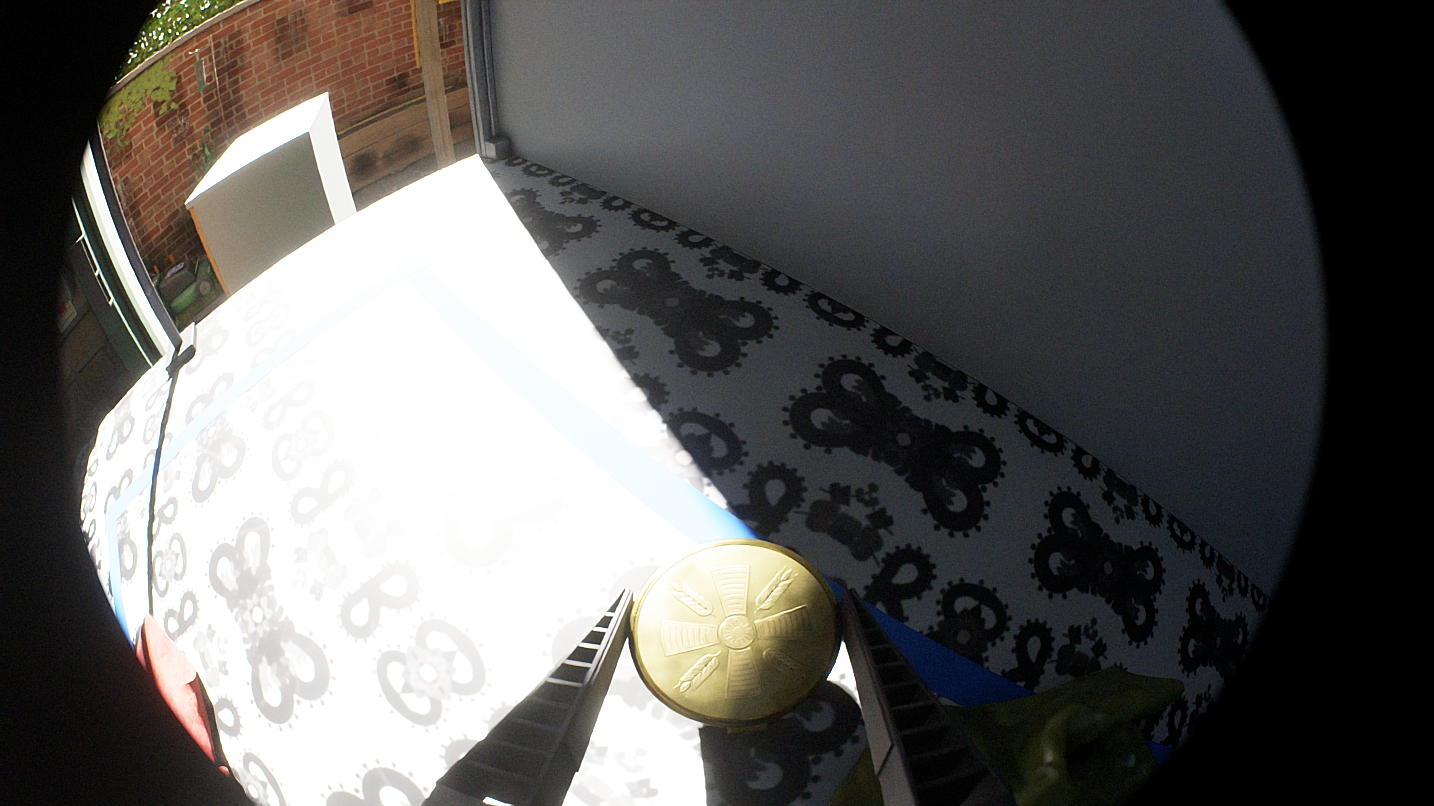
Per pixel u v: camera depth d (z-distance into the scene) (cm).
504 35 49.4
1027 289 27.9
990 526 25.5
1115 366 24.6
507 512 26.0
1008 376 32.3
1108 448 27.3
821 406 32.7
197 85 136.7
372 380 32.3
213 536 19.5
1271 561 12.1
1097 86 16.9
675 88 39.1
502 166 59.8
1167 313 19.7
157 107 112.8
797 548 25.3
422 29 159.2
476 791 6.9
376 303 39.0
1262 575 13.0
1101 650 17.1
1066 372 28.1
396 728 14.9
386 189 249.5
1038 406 31.2
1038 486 27.3
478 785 7.0
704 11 32.4
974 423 31.6
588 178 54.4
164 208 156.0
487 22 49.2
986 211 27.4
